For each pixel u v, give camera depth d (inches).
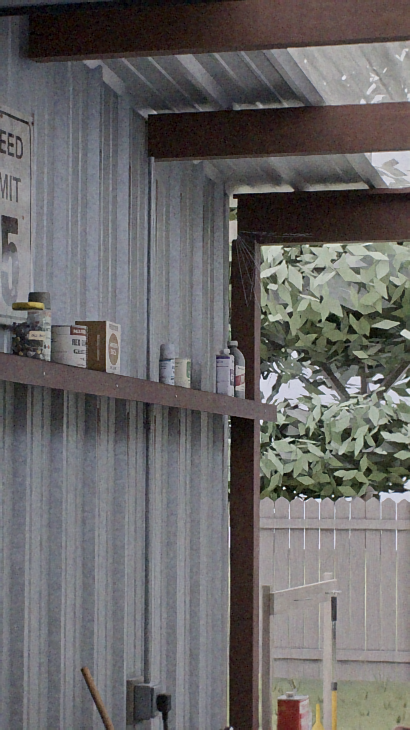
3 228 206.55
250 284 298.64
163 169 269.62
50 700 222.04
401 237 293.46
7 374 186.44
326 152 251.88
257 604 297.46
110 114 246.87
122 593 246.27
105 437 243.36
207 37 208.84
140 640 256.54
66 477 228.84
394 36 203.15
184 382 254.40
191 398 249.35
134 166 256.57
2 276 205.88
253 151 253.69
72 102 232.19
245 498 296.53
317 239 297.06
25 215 212.78
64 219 226.39
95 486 235.81
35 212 219.50
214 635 291.42
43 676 220.62
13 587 211.40
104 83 244.12
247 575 295.61
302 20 206.02
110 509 244.95
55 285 225.38
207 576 288.86
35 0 101.59
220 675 291.48
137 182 257.77
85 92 237.50
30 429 217.54
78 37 212.97
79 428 233.18
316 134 251.49
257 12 207.47
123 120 250.28
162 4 100.34
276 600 301.35
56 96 226.85
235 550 296.40
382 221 297.39
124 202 249.65
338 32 204.84
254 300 298.36
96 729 238.25
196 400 251.64
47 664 221.94
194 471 281.63
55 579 223.20
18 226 210.62
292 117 252.54
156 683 252.01
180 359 254.45
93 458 235.91
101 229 242.56
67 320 226.58
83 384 208.13
